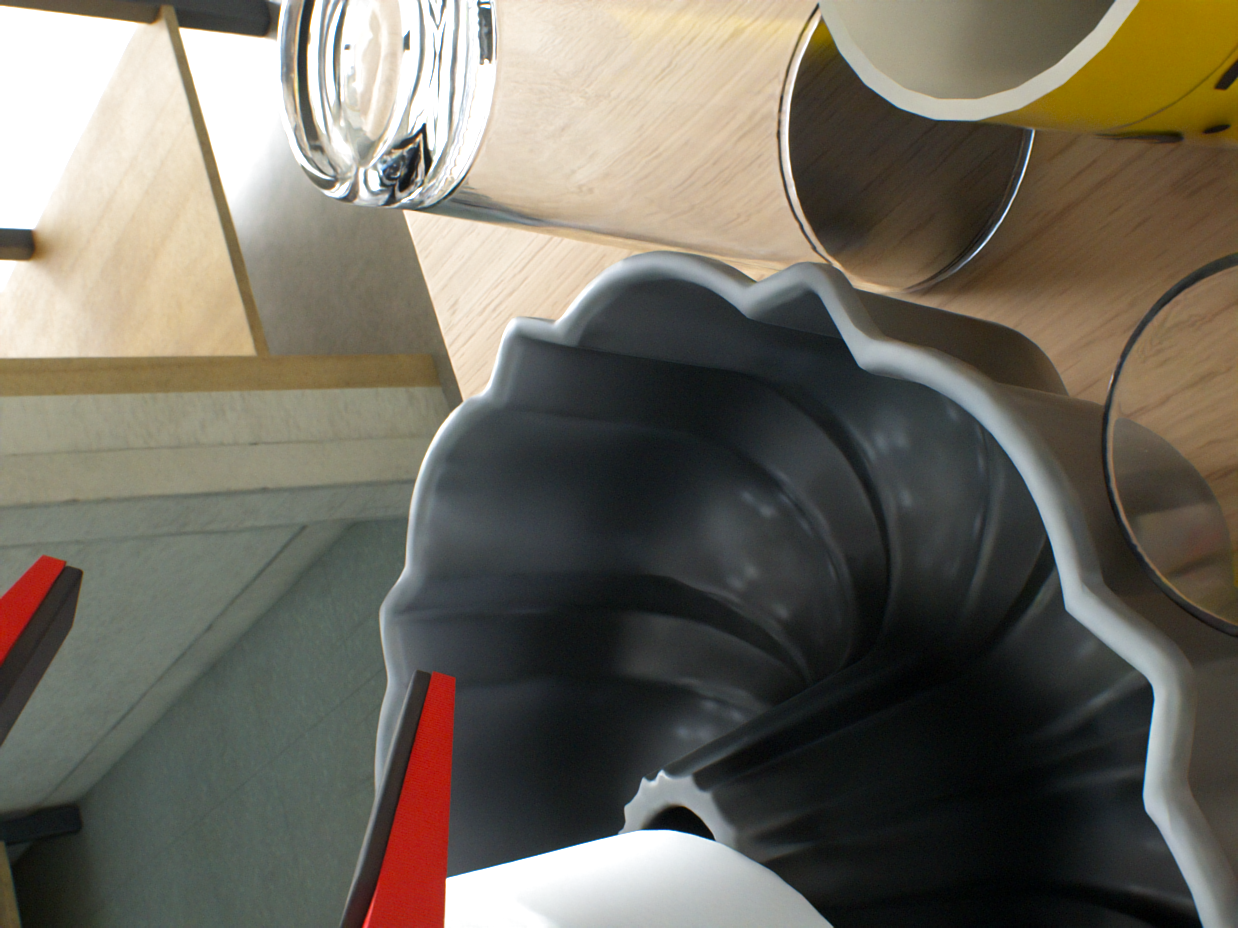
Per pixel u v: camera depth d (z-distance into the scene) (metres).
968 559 0.396
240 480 1.754
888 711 0.366
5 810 2.960
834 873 0.341
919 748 0.360
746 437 0.431
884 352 0.294
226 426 1.788
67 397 1.698
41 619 0.165
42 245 2.575
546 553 0.446
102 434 1.701
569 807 0.472
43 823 2.982
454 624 0.449
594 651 0.468
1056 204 0.380
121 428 1.716
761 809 0.339
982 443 0.388
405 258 2.032
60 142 2.936
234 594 2.291
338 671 2.220
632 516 0.455
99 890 2.972
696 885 0.314
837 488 0.432
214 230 2.083
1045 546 0.383
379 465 1.864
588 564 0.452
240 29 2.269
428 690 0.175
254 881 2.460
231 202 2.406
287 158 2.262
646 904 0.305
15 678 0.157
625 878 0.315
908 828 0.348
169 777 2.693
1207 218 0.350
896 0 0.313
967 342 0.330
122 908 2.888
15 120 3.115
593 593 0.464
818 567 0.442
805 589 0.447
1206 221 0.350
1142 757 0.358
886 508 0.415
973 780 0.361
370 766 2.164
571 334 0.369
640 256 0.347
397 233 2.043
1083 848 0.364
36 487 1.622
